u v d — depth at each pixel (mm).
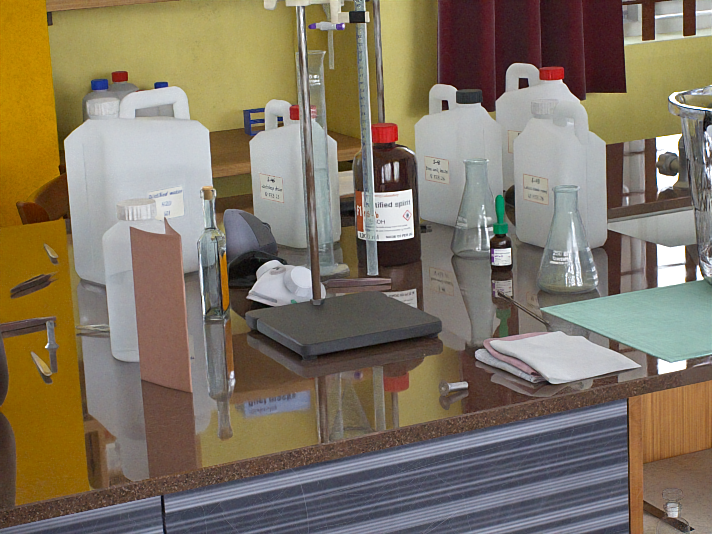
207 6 4971
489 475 2031
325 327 2289
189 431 1976
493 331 2313
